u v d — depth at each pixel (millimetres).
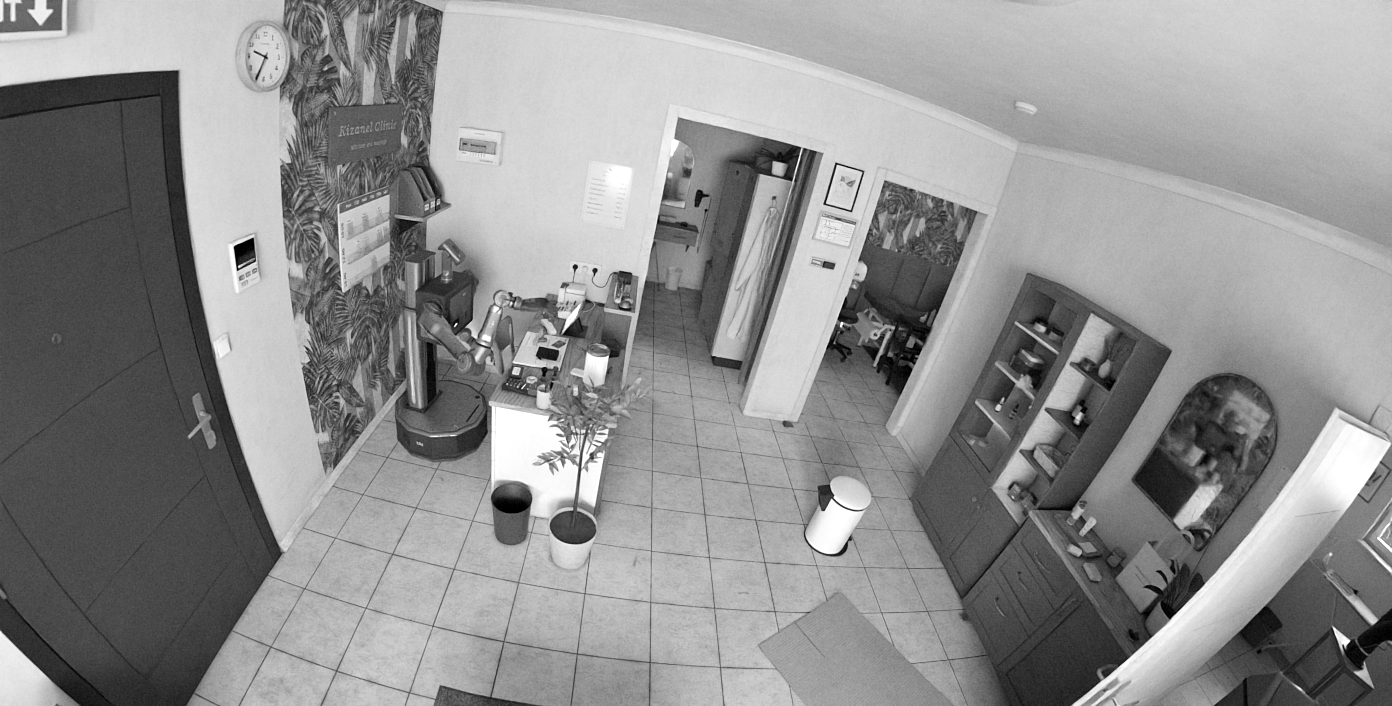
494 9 2569
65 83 605
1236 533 1120
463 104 2853
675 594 2272
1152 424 1679
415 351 2552
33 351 659
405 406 2732
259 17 1208
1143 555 1448
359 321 2515
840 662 2008
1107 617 1364
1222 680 1657
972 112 2506
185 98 1022
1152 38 668
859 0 1305
